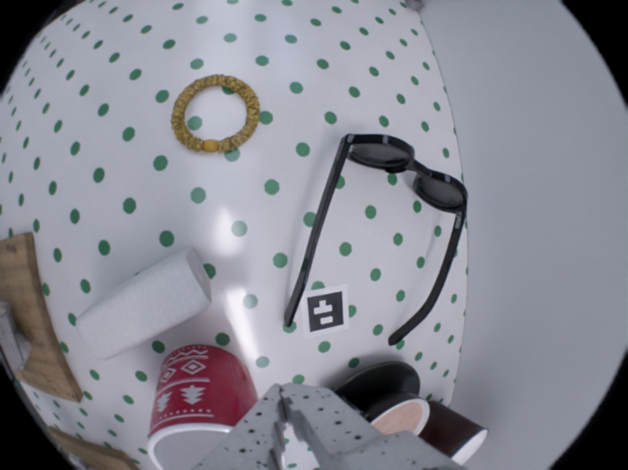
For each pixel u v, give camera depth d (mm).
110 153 152
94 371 145
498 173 223
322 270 214
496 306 238
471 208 266
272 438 60
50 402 106
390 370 229
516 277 212
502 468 150
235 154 188
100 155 149
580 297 131
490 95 206
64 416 113
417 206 246
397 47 237
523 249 203
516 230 210
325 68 209
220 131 183
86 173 145
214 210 184
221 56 177
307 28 201
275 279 202
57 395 106
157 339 170
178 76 167
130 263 163
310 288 212
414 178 225
